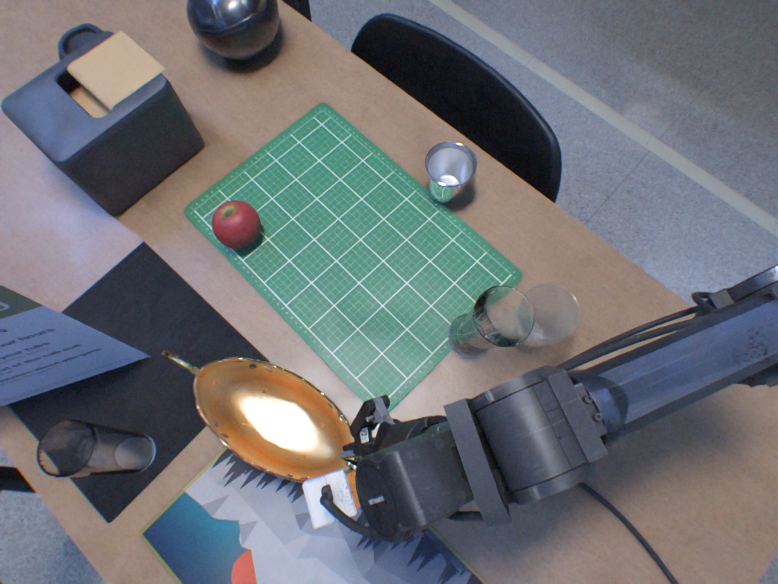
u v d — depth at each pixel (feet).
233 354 2.418
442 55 2.899
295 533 2.153
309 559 2.119
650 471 2.239
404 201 2.689
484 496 1.088
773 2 6.391
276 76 2.986
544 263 2.578
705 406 2.335
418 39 2.916
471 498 1.104
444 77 3.000
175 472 2.241
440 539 2.144
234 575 2.099
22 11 3.162
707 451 2.268
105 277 2.552
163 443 2.280
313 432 2.212
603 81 5.972
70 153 2.232
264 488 2.213
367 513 1.204
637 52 6.120
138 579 2.099
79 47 2.439
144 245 2.612
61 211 2.683
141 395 2.352
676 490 2.213
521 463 1.029
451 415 1.130
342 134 2.834
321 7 6.373
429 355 2.407
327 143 2.814
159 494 2.210
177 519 2.172
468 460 1.107
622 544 2.141
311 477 2.053
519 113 2.736
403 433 1.430
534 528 2.162
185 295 2.519
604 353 1.381
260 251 2.591
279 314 2.488
